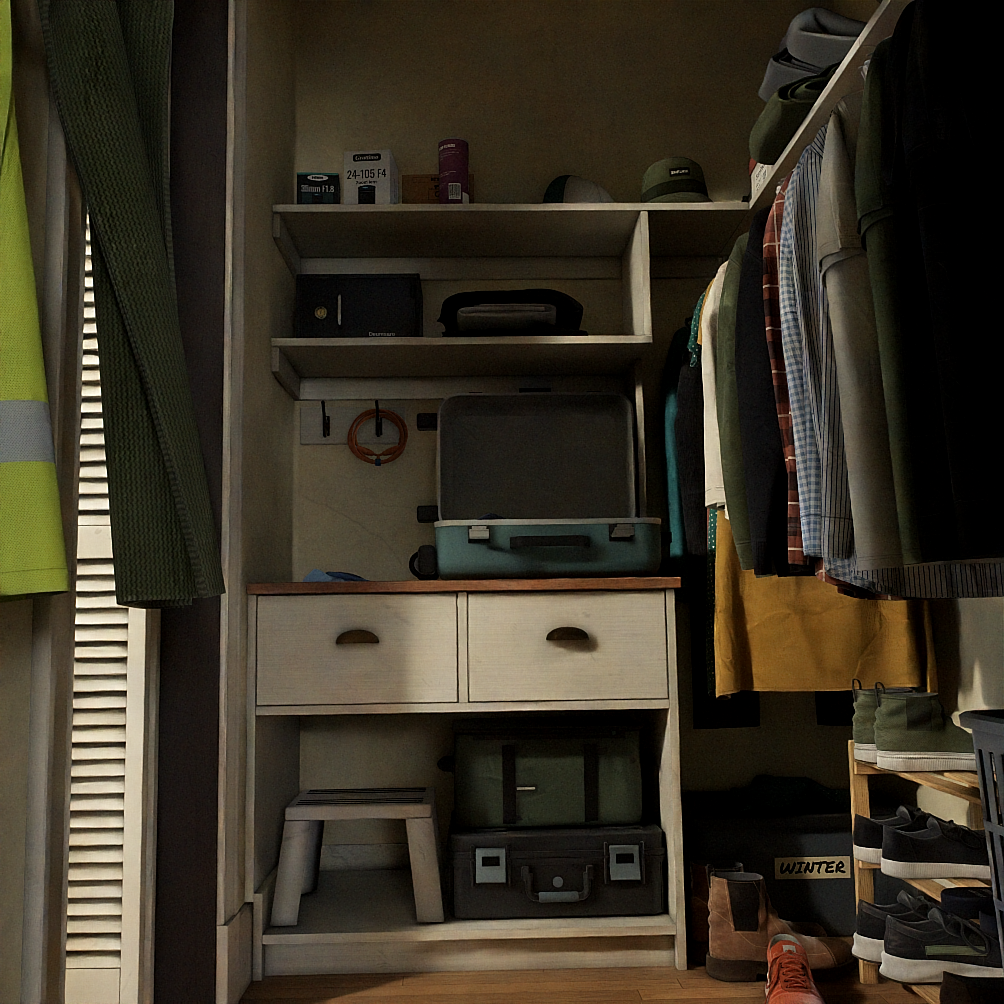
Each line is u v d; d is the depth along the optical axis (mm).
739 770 2835
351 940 2196
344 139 2997
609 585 2272
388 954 2224
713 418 2262
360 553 2872
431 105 3015
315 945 2222
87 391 1972
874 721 2038
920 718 1912
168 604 1143
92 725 1917
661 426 2810
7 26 890
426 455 2906
